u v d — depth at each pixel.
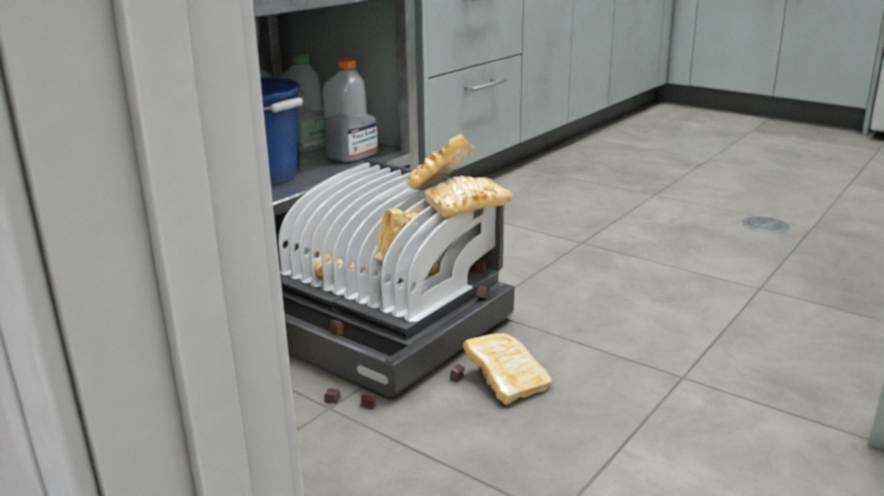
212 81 0.391
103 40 0.340
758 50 3.115
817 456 1.235
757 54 3.122
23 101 0.319
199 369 0.413
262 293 0.452
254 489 0.485
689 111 3.333
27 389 0.379
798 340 1.569
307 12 2.255
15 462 0.478
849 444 1.260
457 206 1.477
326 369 1.483
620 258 1.949
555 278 1.850
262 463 0.485
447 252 1.559
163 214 0.374
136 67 0.345
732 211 2.240
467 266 1.571
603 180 2.503
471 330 1.538
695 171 2.578
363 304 1.520
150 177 0.365
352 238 1.513
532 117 2.563
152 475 0.418
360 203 1.602
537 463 1.235
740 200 2.321
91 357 0.372
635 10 2.987
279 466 0.498
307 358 1.509
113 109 0.352
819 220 2.169
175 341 0.400
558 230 2.122
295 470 0.519
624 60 3.010
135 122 0.357
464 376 1.469
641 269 1.889
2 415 0.463
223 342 0.422
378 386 1.404
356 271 1.544
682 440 1.281
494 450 1.267
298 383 1.454
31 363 0.363
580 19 2.665
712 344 1.563
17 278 0.342
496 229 1.621
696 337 1.587
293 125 1.863
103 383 0.381
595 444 1.276
